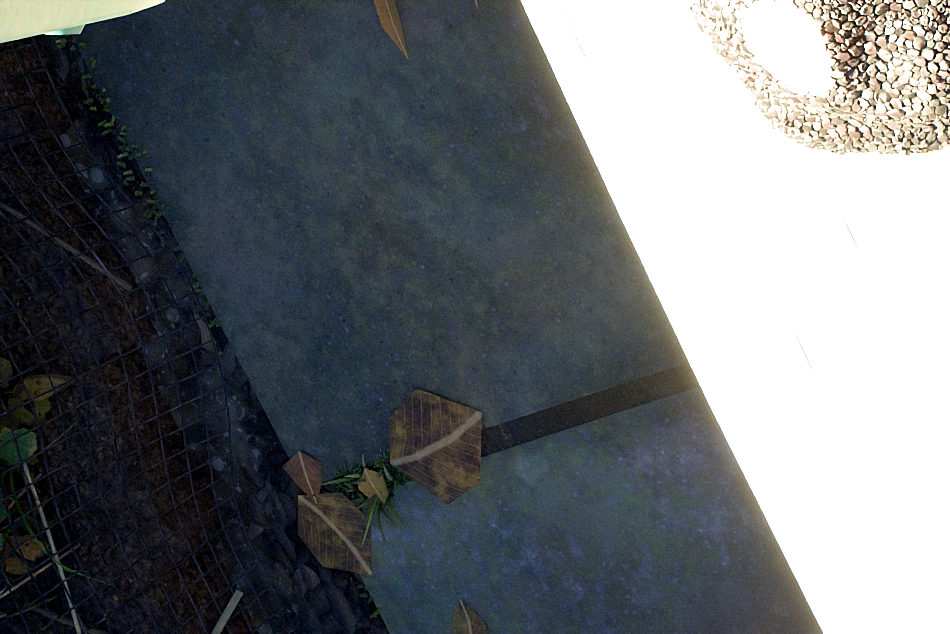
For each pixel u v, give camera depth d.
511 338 1.337
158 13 1.368
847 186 0.312
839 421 0.327
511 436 1.367
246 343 1.432
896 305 0.315
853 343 0.320
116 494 1.446
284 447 1.451
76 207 1.435
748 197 0.320
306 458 1.441
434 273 1.345
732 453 1.297
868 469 0.328
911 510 0.326
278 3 1.325
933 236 0.310
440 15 1.278
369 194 1.346
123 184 1.433
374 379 1.396
